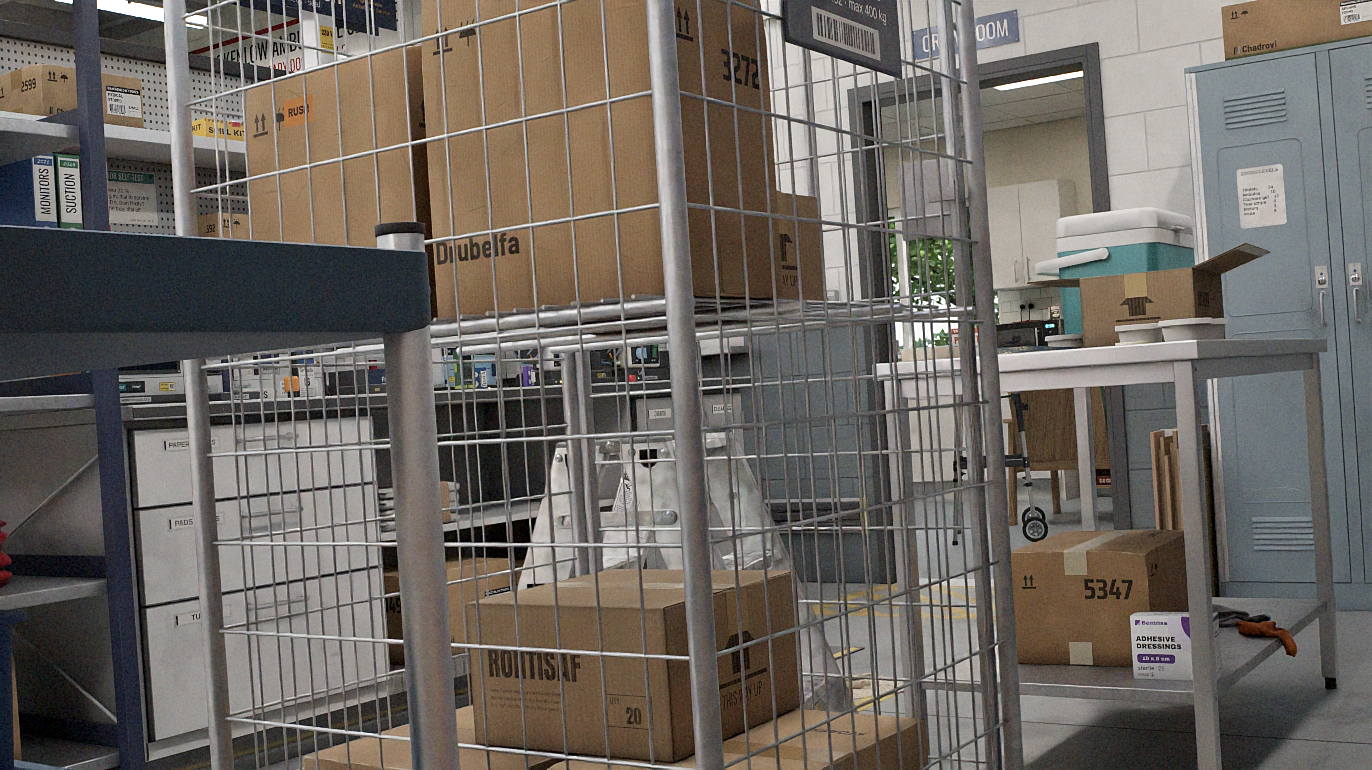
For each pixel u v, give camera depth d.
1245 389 4.899
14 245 0.610
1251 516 4.901
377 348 1.493
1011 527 8.151
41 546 3.445
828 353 1.499
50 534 3.422
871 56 1.604
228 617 3.441
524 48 1.434
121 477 3.186
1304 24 4.804
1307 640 4.287
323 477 3.707
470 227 1.479
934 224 1.885
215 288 0.694
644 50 1.360
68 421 3.363
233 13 8.428
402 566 0.810
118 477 3.180
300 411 3.733
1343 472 4.731
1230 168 4.900
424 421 0.809
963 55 1.832
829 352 1.499
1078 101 9.519
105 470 3.171
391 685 3.887
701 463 1.276
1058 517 8.536
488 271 1.468
